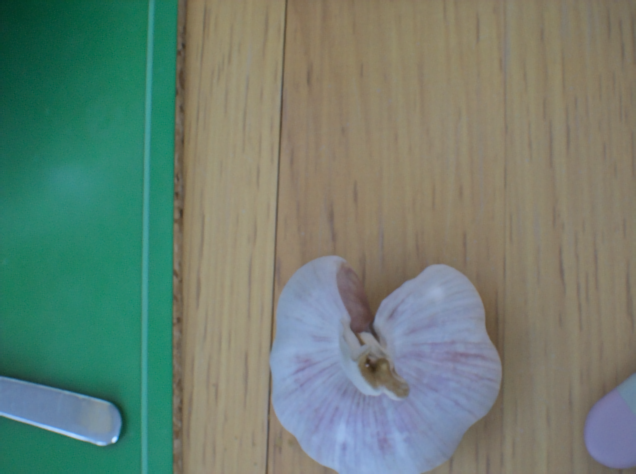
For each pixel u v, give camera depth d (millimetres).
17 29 349
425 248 292
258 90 318
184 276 318
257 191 313
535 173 283
